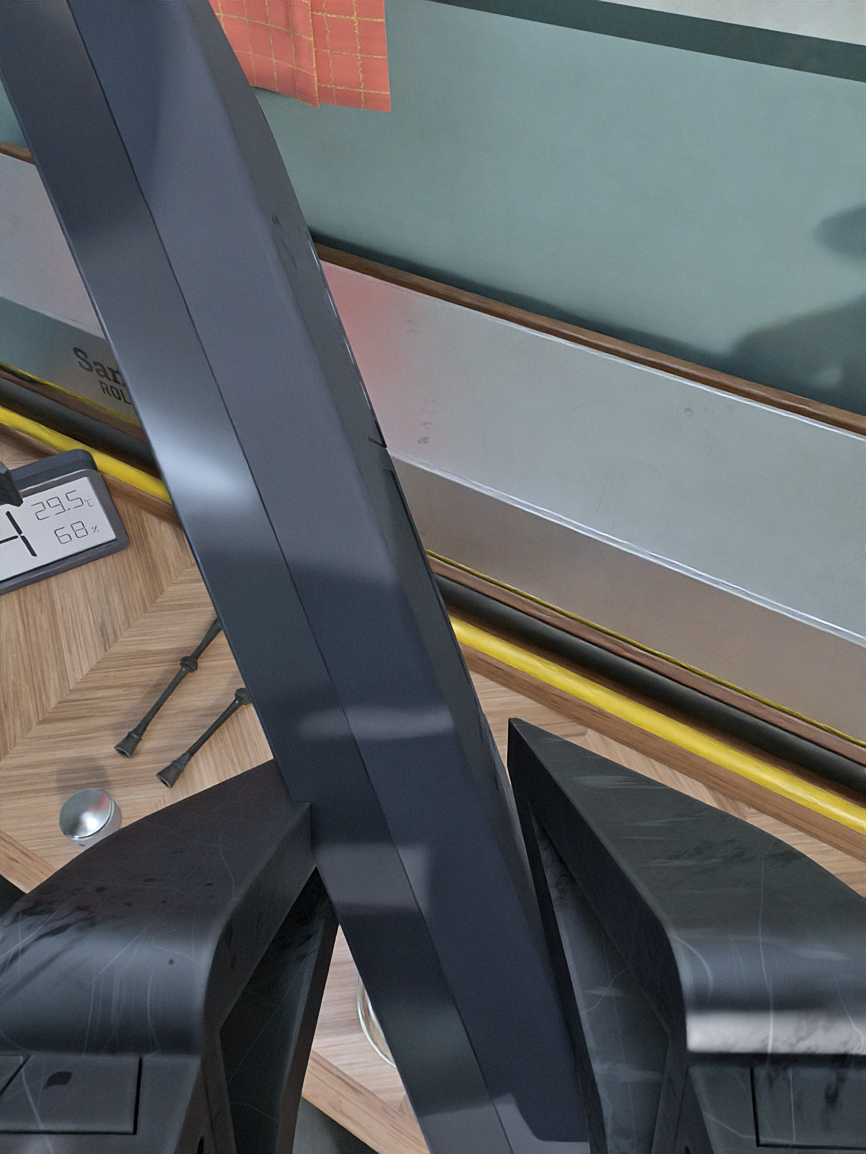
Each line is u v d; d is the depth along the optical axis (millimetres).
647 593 386
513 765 138
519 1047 102
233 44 583
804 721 410
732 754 421
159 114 89
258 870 80
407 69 689
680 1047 66
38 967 67
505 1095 103
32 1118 62
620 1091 93
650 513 386
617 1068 95
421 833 99
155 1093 64
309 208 849
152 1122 62
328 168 801
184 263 91
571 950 106
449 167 732
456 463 409
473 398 439
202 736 462
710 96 586
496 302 780
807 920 69
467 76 666
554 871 116
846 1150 59
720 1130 61
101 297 92
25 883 425
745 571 364
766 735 476
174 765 448
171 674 499
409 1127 358
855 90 541
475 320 481
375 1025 370
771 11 535
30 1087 64
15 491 159
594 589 404
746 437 416
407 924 101
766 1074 64
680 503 389
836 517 382
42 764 464
